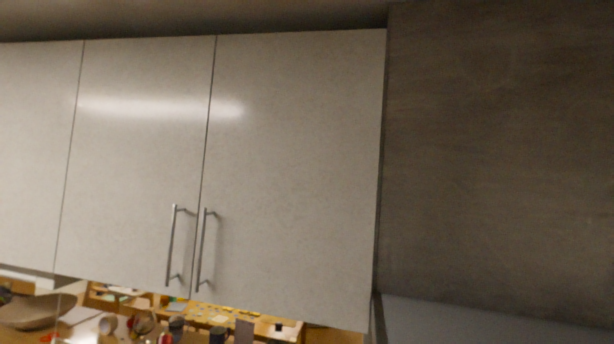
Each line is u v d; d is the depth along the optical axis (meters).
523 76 0.591
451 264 0.591
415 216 0.614
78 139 0.798
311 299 0.622
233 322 2.266
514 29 0.602
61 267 0.774
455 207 0.598
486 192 0.588
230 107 0.704
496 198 0.583
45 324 1.368
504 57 0.602
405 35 0.651
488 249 0.578
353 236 0.614
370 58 0.639
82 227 0.770
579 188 0.553
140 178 0.743
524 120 0.584
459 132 0.609
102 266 0.746
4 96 0.874
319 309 0.616
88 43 0.820
